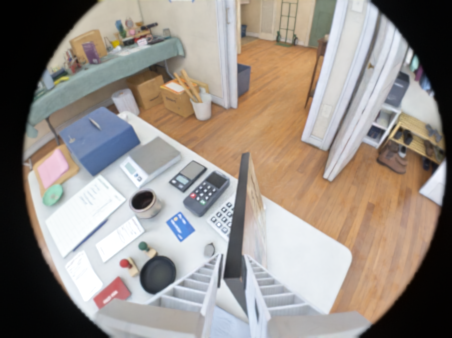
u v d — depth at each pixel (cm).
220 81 211.7
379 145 180.8
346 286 100.3
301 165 165.5
